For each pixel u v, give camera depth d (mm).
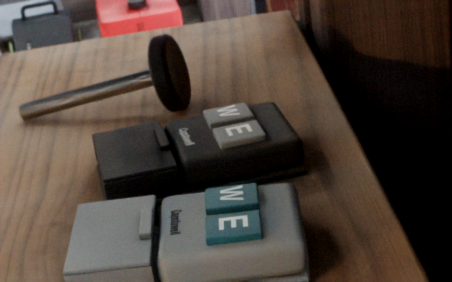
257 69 645
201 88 628
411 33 679
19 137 597
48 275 452
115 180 484
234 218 426
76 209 505
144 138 520
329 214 469
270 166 499
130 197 490
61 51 729
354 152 523
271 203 442
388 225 454
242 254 412
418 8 671
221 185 500
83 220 449
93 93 598
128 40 730
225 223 424
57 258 465
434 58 690
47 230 490
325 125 557
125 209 454
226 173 496
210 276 416
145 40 725
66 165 553
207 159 492
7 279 453
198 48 695
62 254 467
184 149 502
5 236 490
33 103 610
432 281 783
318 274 426
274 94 605
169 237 426
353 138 538
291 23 719
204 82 636
